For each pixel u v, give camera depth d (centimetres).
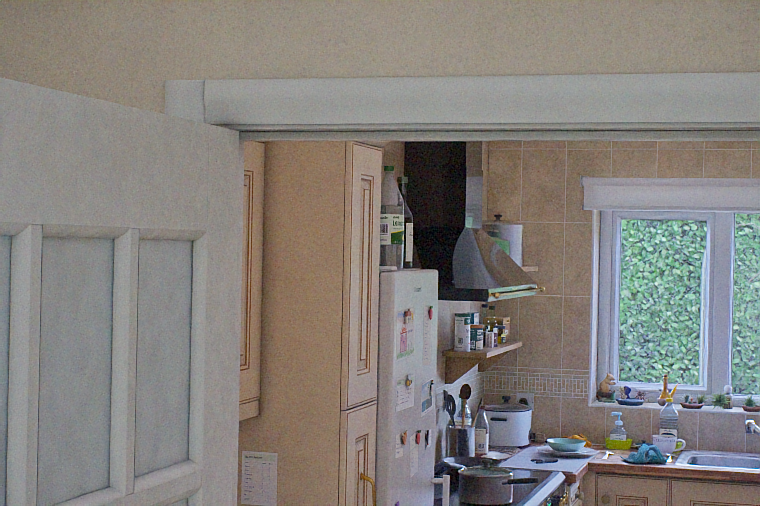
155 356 174.4
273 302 394.0
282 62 192.8
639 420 685.5
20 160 139.3
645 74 177.7
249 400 387.2
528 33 183.4
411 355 441.9
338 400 388.7
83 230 152.3
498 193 705.0
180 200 175.8
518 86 182.0
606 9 180.6
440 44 186.6
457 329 620.1
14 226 138.7
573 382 694.4
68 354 152.6
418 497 454.1
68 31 201.8
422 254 533.4
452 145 547.8
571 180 694.9
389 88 186.8
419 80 185.7
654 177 683.7
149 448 172.4
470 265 522.5
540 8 182.9
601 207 686.8
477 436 639.3
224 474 191.3
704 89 175.5
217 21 195.4
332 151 389.3
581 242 693.5
